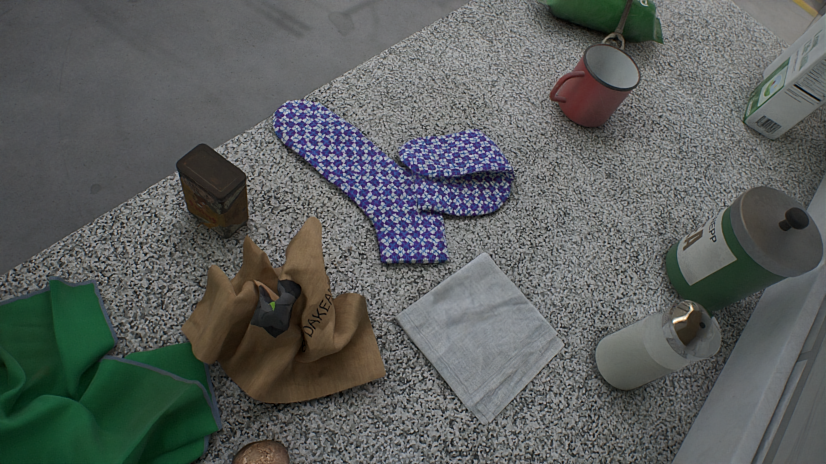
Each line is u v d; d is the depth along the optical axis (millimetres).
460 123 696
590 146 733
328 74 1869
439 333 547
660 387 582
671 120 801
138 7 1812
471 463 498
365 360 504
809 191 801
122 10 1790
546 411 539
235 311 449
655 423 561
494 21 811
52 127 1527
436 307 559
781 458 447
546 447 521
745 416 499
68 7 1743
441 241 595
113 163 1520
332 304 468
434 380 527
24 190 1421
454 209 617
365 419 494
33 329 461
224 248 540
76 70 1636
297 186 594
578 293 615
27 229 1374
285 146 615
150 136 1589
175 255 525
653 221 695
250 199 573
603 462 527
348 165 613
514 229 636
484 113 715
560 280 617
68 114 1559
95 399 435
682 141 784
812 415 457
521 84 759
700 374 602
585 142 734
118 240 518
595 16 818
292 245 482
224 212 498
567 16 828
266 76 1800
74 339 447
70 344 442
